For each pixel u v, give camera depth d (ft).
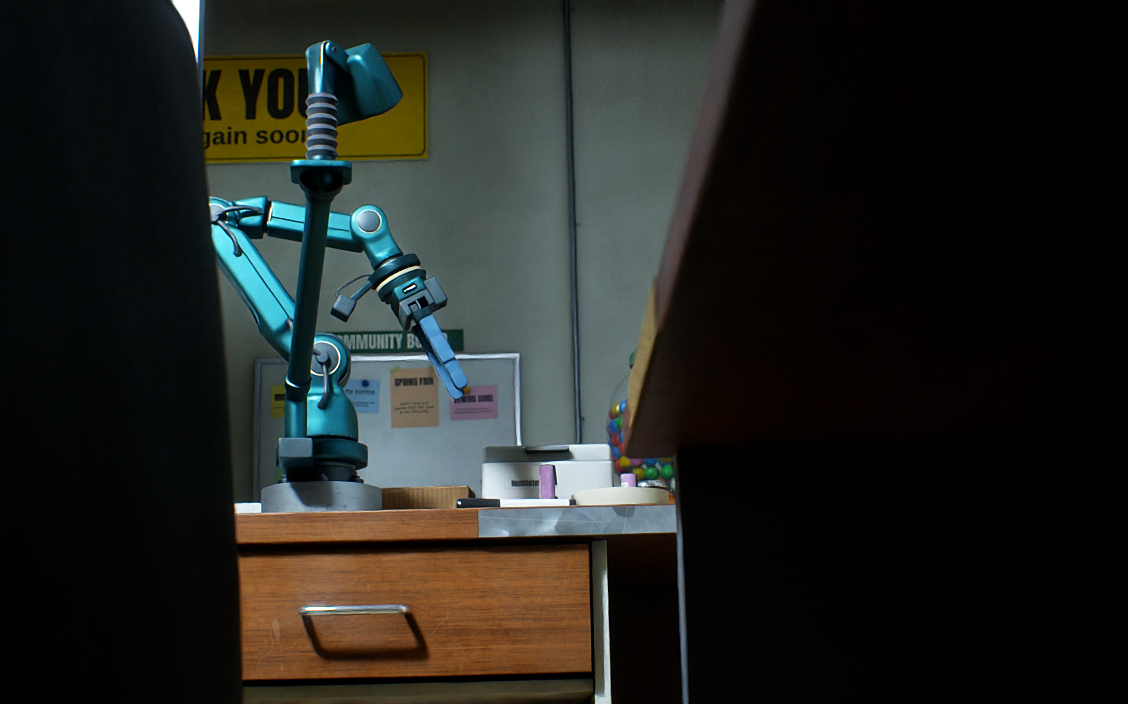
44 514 1.683
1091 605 3.198
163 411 2.200
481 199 17.921
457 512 6.023
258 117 18.045
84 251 1.969
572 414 17.406
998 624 3.186
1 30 1.731
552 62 18.304
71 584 1.730
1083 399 2.883
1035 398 2.861
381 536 5.996
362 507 6.679
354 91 5.954
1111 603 3.200
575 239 17.798
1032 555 3.218
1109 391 2.821
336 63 5.883
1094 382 2.744
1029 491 3.247
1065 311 2.271
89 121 2.033
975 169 1.687
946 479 3.249
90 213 1.995
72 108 1.958
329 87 5.839
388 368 17.430
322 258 6.022
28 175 1.791
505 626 5.972
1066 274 2.086
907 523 3.227
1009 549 3.220
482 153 18.041
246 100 18.087
